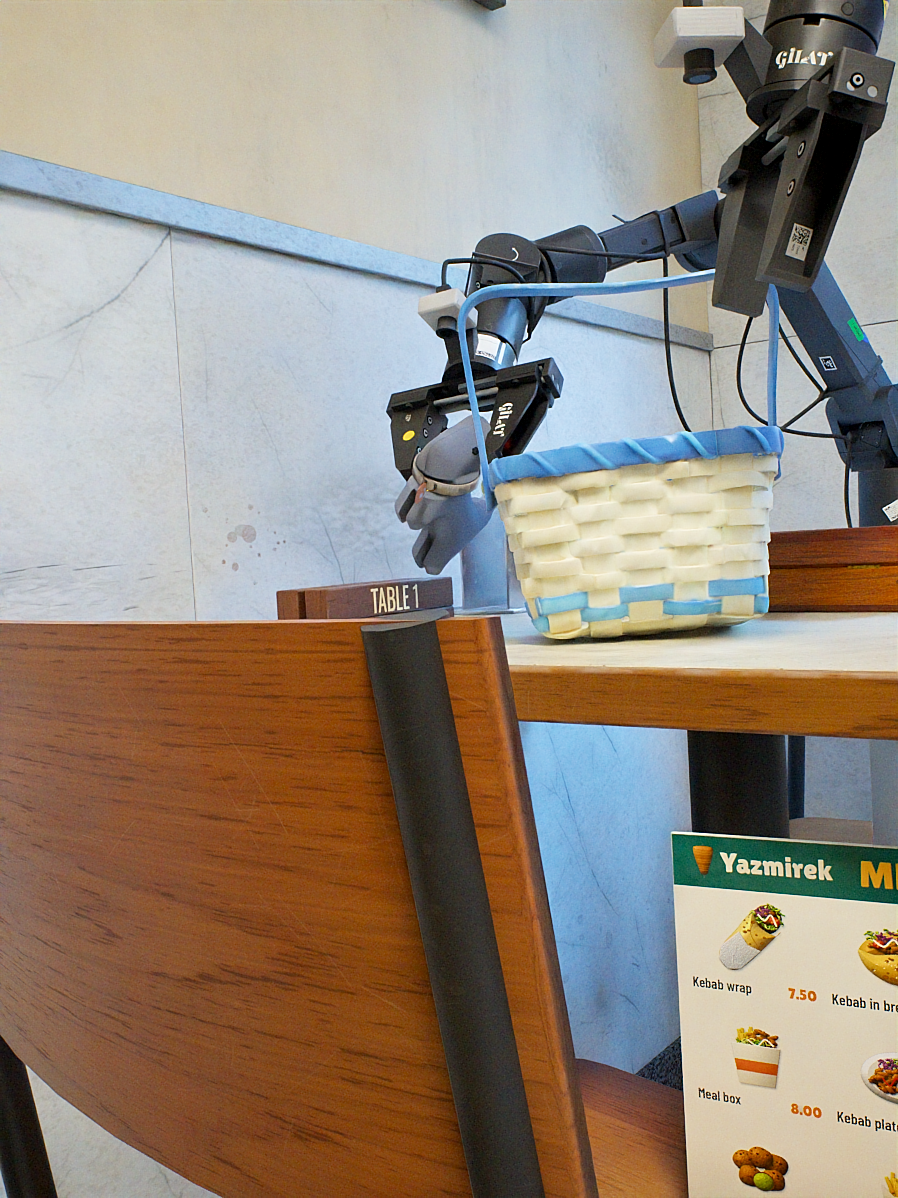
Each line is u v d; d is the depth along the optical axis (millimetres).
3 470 843
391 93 1206
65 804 386
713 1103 614
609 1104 767
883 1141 575
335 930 315
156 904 362
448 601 1042
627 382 1606
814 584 885
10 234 852
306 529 1094
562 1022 291
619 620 727
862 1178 581
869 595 857
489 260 984
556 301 1069
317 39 1118
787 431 1241
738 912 601
